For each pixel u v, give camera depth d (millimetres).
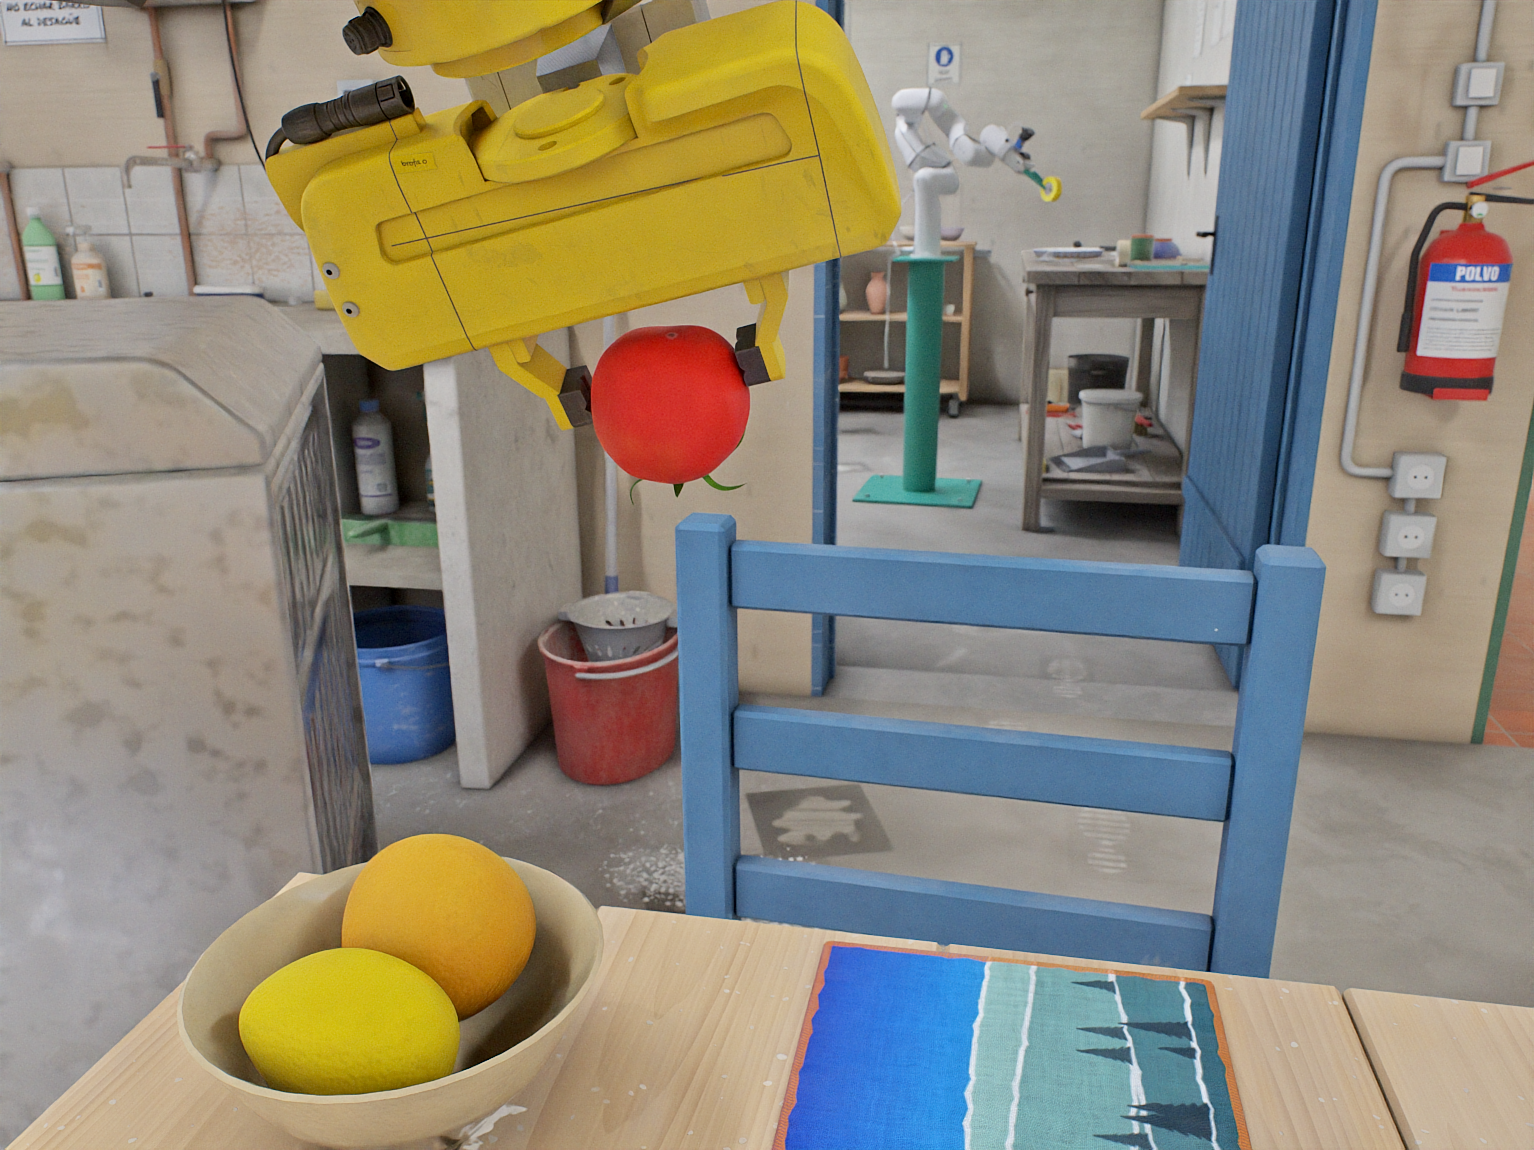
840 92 356
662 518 2691
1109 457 4369
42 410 911
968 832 2144
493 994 449
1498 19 2102
